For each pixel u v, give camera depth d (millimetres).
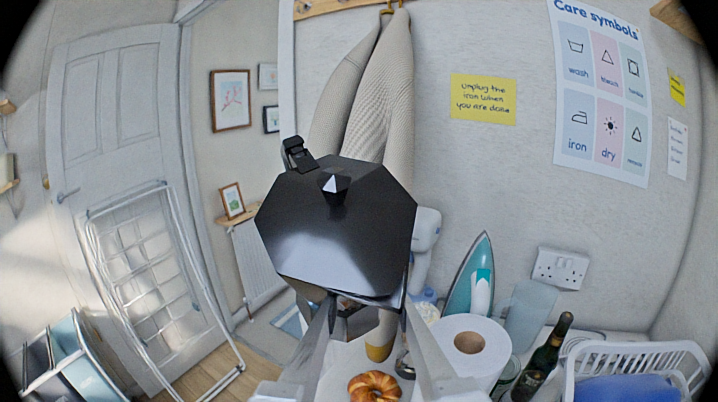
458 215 668
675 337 233
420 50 570
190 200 1368
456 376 88
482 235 520
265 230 181
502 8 434
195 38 1143
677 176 293
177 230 1284
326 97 514
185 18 926
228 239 1714
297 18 661
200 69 1254
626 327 473
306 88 750
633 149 378
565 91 439
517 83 493
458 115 586
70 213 674
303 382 89
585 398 229
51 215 599
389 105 482
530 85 479
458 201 656
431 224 585
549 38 409
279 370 1489
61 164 587
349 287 162
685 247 299
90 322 808
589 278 528
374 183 201
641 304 433
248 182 1793
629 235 437
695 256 232
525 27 428
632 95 332
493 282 527
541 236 575
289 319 1924
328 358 985
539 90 472
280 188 200
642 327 432
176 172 1226
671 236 340
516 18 429
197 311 1447
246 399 1250
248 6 1365
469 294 500
